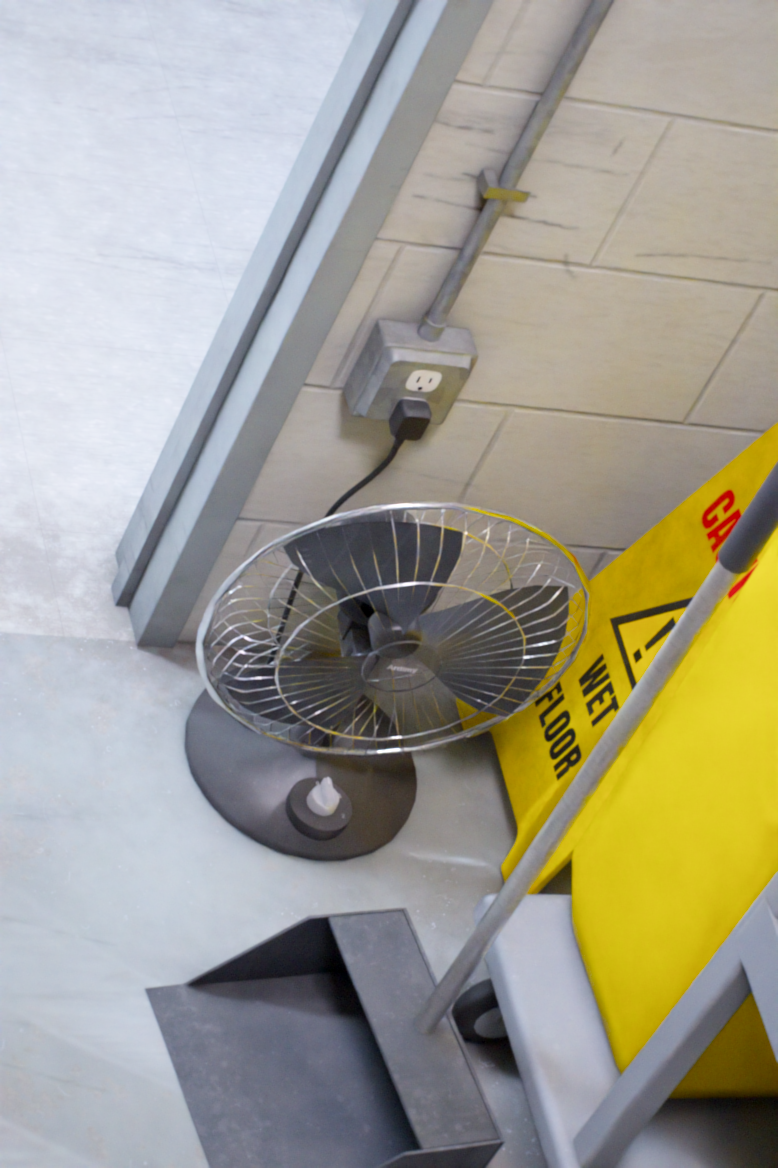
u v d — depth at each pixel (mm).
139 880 3134
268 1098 3005
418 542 2966
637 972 2901
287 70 4165
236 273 3836
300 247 3006
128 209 3843
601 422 3252
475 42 2796
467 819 3359
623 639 3261
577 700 3295
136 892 3123
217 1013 3052
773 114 2954
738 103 2932
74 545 3418
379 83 2861
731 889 2755
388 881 3257
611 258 3060
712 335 3185
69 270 3725
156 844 3175
